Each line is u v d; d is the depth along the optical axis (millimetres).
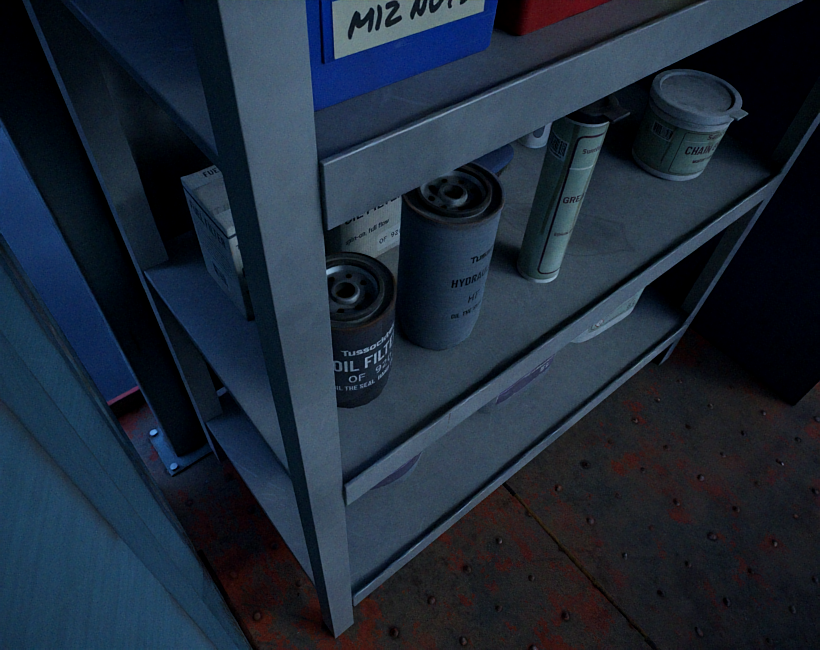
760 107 1048
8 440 137
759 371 1297
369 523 920
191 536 1031
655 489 1134
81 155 648
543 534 1068
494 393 677
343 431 612
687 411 1247
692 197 885
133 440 1136
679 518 1101
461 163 360
